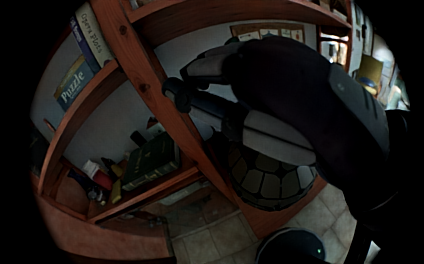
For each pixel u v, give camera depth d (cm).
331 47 53.9
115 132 41.6
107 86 16.7
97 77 10.1
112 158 47.6
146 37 16.3
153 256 56.1
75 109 10.0
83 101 10.5
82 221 25.8
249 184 15.8
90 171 32.4
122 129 42.8
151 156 35.2
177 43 32.6
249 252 66.5
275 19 33.5
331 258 32.8
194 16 16.4
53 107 15.6
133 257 40.9
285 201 13.9
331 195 69.6
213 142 59.8
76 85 16.4
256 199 15.6
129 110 39.9
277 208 15.0
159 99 17.5
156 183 31.5
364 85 89.1
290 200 13.9
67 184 27.1
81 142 33.1
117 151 47.2
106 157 45.3
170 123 21.1
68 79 13.2
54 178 18.9
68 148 28.9
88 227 27.4
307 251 38.5
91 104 17.5
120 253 35.0
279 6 15.4
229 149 22.5
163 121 20.2
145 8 7.3
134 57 11.5
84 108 14.2
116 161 49.8
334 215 56.8
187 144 25.9
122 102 36.5
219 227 90.0
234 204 74.7
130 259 37.6
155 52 31.4
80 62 13.5
